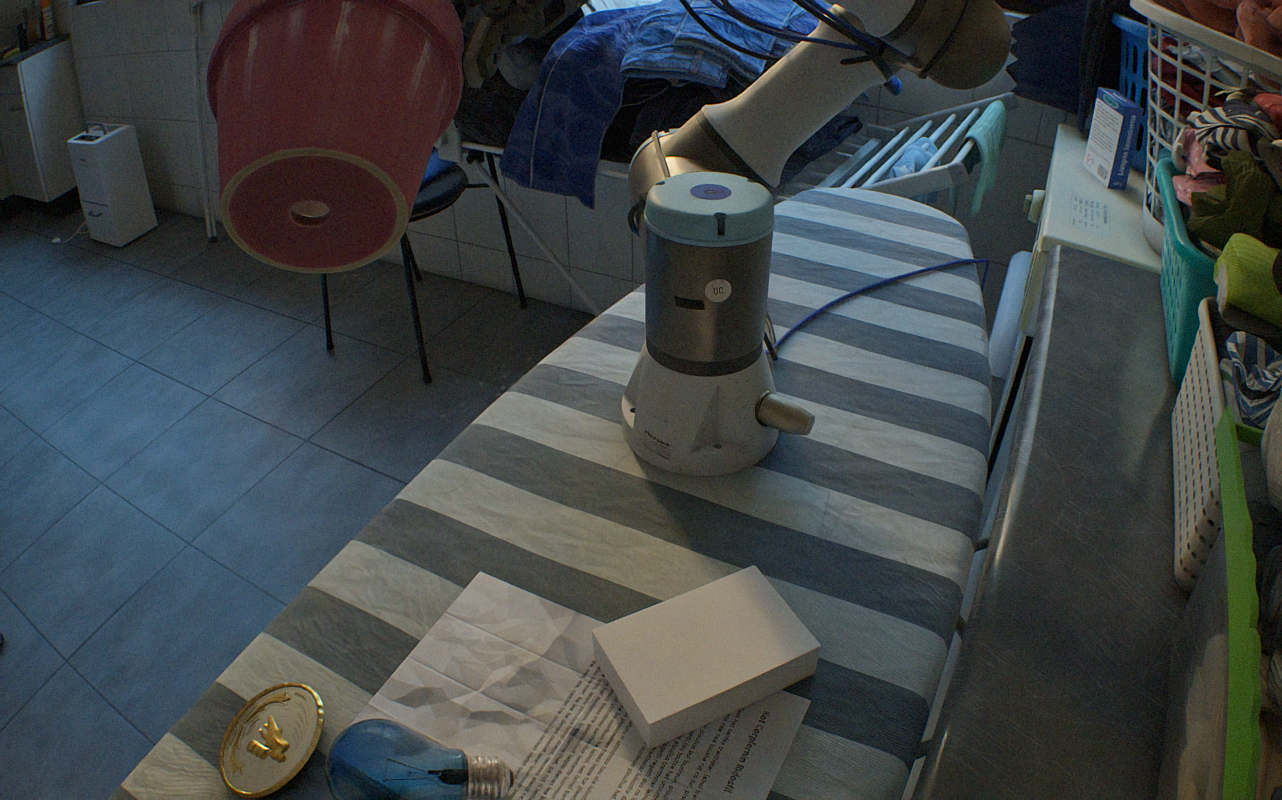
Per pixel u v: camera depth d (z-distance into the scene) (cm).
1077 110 141.2
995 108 142.0
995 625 46.4
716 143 63.8
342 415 206.2
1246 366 45.6
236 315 246.6
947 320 83.7
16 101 282.9
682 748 46.2
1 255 299.4
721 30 130.0
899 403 72.4
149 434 199.0
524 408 71.4
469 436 68.6
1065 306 76.2
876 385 74.5
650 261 58.5
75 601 152.5
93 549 165.3
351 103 33.6
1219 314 54.3
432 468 65.4
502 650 51.6
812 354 78.3
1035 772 38.4
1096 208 107.9
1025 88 145.7
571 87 141.5
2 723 124.1
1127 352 70.0
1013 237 175.2
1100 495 55.0
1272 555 32.3
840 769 45.0
